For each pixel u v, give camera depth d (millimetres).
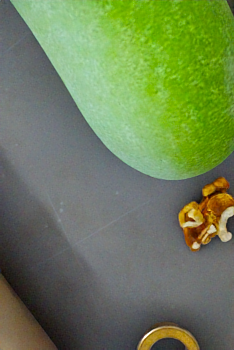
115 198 256
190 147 190
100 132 201
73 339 266
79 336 266
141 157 198
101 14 169
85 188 256
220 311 263
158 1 169
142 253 260
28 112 251
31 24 190
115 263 261
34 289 263
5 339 224
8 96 250
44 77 249
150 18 169
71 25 174
